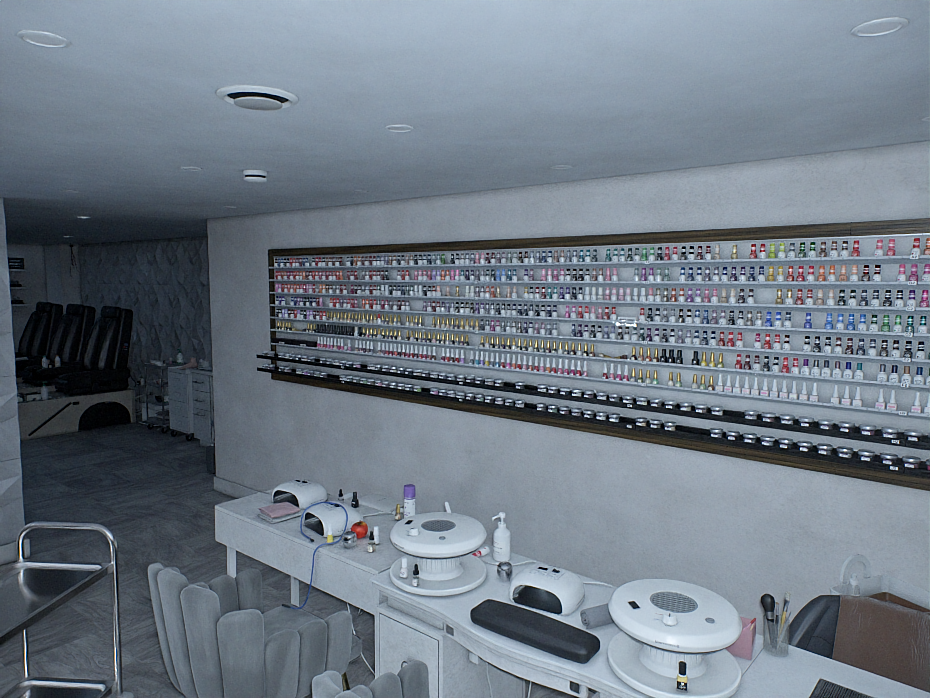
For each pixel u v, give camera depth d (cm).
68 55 151.4
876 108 196.4
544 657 190.4
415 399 416.0
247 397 541.5
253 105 182.5
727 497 298.4
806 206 269.6
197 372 712.2
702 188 295.2
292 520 296.4
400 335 419.1
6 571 263.2
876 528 262.9
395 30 133.4
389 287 420.8
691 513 309.6
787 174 273.2
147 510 533.1
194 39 139.8
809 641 210.9
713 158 273.9
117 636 270.2
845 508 269.1
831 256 261.3
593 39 138.3
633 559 330.3
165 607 220.8
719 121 210.1
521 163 284.4
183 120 211.0
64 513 527.8
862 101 188.5
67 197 419.5
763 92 178.2
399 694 201.3
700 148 252.9
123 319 842.1
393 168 298.2
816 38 139.1
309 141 240.9
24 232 757.7
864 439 253.2
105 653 332.6
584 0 119.2
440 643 221.3
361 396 451.9
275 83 170.0
